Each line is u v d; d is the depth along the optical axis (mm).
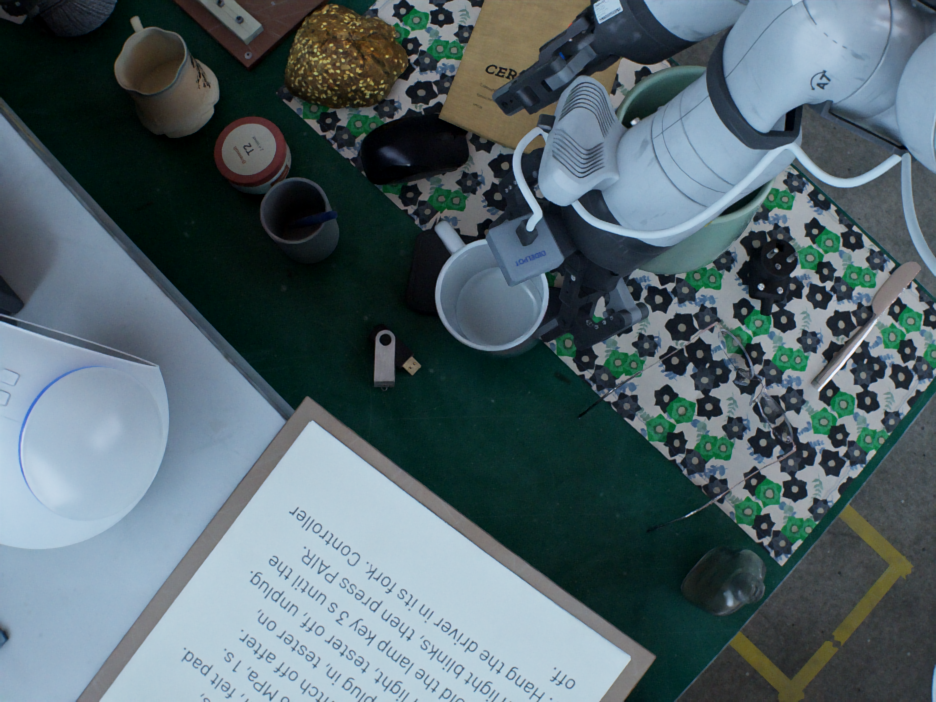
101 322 427
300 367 781
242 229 804
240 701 390
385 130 785
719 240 679
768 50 380
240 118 824
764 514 757
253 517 406
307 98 810
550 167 485
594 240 536
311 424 414
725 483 762
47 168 442
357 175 814
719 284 795
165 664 393
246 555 403
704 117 439
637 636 739
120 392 328
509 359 783
